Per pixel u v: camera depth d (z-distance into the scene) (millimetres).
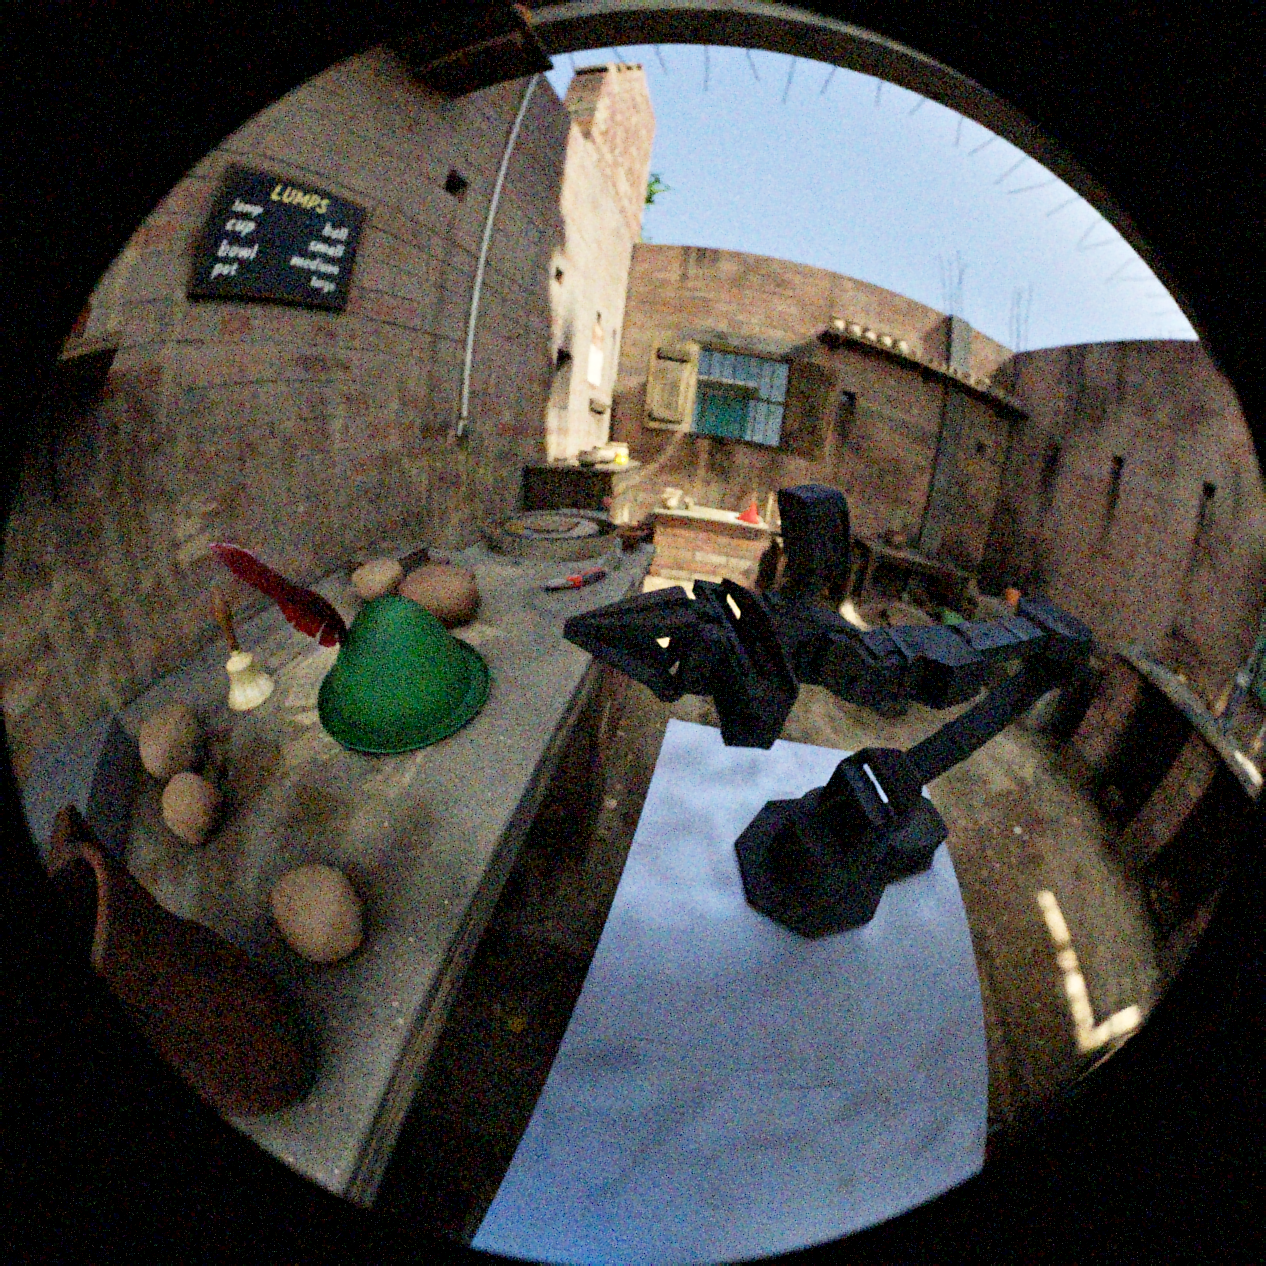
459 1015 528
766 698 173
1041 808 1064
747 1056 193
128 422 150
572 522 1238
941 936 272
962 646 234
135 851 99
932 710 1808
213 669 367
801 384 2651
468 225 718
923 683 252
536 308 1358
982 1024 145
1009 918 660
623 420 3125
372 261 500
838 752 587
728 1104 148
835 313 2343
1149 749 790
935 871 360
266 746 292
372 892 206
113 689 201
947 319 2047
